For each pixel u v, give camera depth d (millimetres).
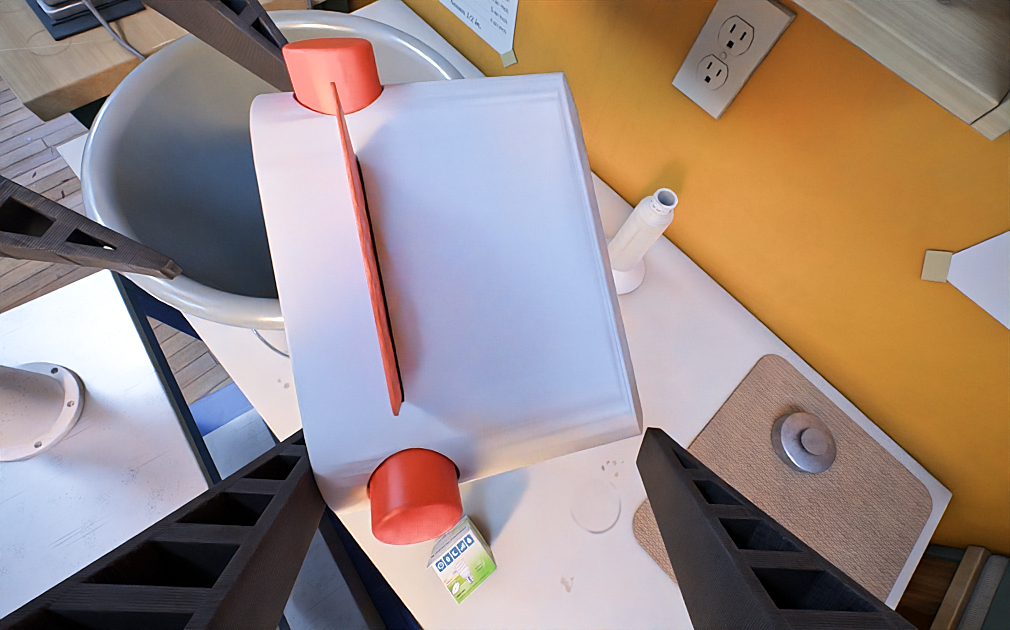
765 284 556
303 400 83
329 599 859
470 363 90
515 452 95
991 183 331
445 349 89
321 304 85
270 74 120
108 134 281
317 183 87
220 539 66
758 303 586
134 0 669
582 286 96
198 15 109
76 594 56
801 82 382
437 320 89
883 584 488
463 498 473
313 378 84
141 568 64
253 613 65
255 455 936
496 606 440
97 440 521
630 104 534
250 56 116
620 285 577
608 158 623
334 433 84
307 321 84
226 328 509
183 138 338
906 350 470
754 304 593
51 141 1505
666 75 473
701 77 440
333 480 85
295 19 336
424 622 428
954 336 423
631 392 105
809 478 522
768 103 414
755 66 397
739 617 69
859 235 429
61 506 493
